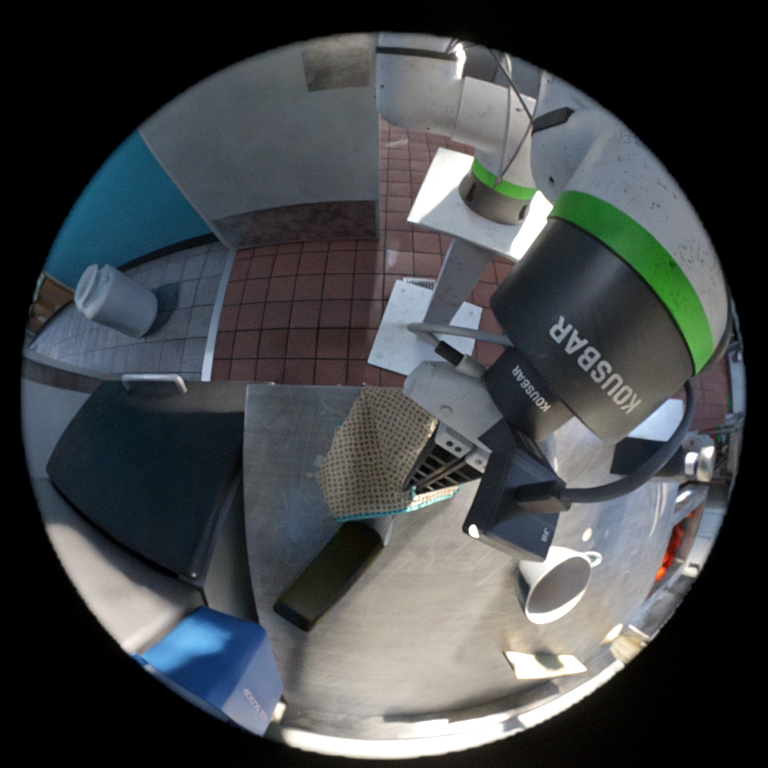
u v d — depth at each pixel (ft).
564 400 0.255
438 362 0.489
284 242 4.222
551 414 0.346
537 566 0.716
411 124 0.821
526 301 0.276
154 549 0.628
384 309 4.120
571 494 0.195
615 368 0.205
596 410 0.237
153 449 1.002
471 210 1.297
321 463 0.949
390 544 0.913
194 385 1.430
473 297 4.164
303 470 0.945
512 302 0.298
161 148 1.364
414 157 4.640
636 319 0.173
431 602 0.878
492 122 0.656
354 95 1.482
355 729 0.581
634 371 0.193
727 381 4.136
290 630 0.849
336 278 4.187
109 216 2.245
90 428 1.027
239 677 0.310
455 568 0.899
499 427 0.387
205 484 0.903
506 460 0.282
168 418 1.184
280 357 4.020
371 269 4.210
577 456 0.953
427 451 0.560
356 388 0.985
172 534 0.700
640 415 0.221
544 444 0.425
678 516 1.005
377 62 0.459
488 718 0.559
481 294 4.171
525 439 0.353
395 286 4.122
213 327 4.073
